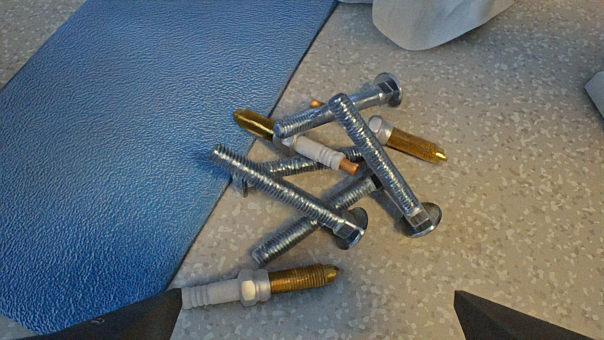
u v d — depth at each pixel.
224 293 0.175
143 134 0.225
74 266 0.190
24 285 0.185
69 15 0.270
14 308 0.181
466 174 0.218
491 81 0.247
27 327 0.177
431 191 0.213
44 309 0.181
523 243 0.200
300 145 0.202
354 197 0.198
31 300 0.183
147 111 0.232
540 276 0.193
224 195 0.211
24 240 0.195
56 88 0.237
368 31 0.266
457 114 0.236
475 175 0.218
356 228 0.187
